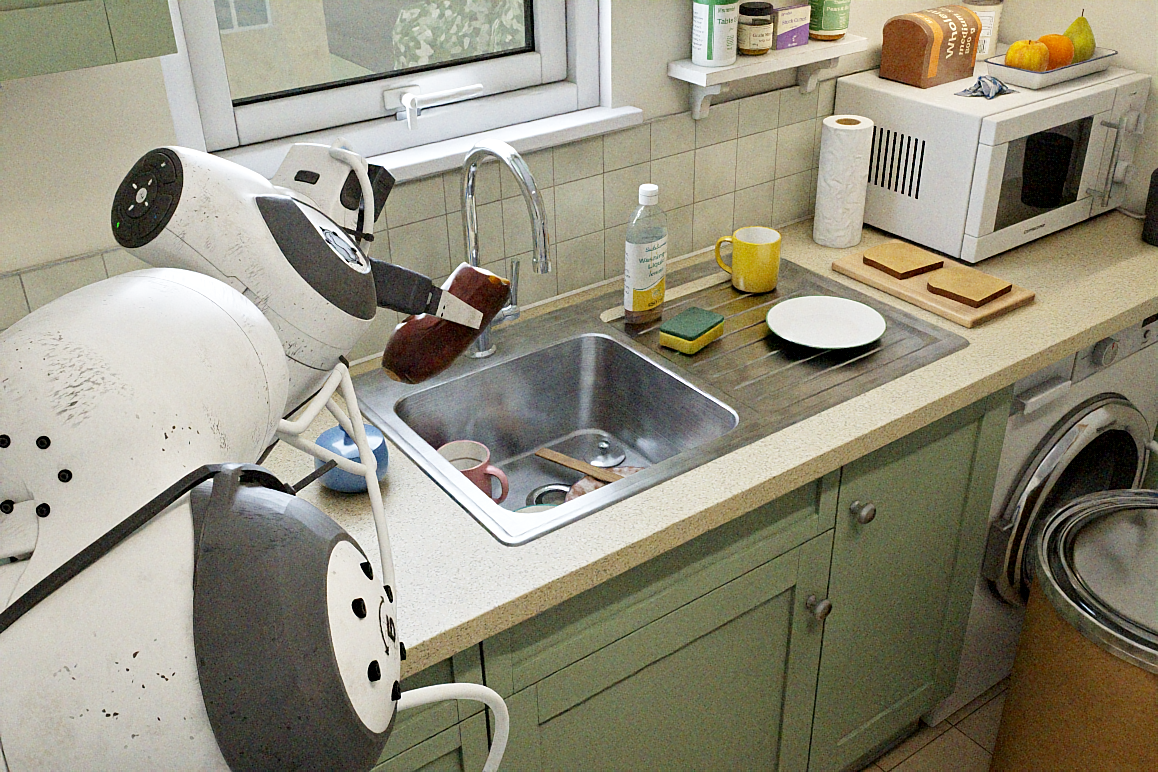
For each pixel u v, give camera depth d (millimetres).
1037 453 2042
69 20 1043
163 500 378
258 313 530
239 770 348
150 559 366
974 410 1753
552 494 1704
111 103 1381
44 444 390
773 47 1918
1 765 343
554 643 1391
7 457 391
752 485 1423
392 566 703
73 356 400
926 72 2002
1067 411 2025
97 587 361
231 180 737
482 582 1270
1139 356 2109
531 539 1333
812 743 1877
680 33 1857
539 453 1766
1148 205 2041
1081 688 1623
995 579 2059
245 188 746
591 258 1926
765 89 2021
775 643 1696
